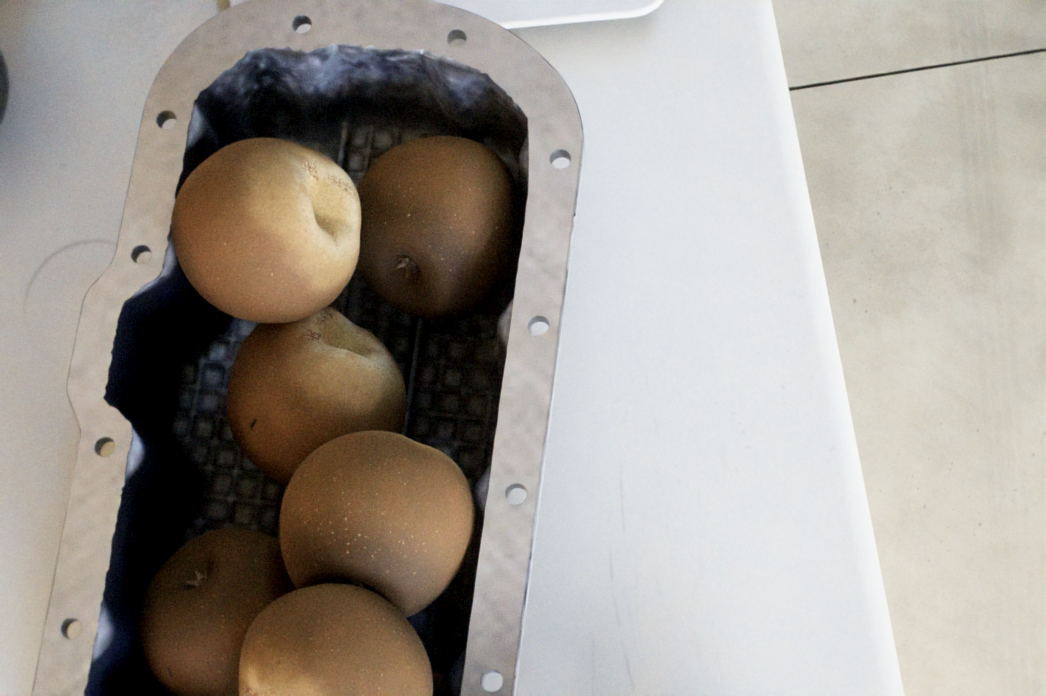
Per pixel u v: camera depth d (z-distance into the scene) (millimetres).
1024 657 1630
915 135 1757
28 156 991
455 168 883
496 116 931
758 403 938
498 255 892
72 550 842
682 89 983
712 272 957
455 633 909
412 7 902
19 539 938
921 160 1750
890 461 1679
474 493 846
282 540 829
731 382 941
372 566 807
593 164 975
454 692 822
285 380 859
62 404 955
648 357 947
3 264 976
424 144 896
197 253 846
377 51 902
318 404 856
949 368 1698
